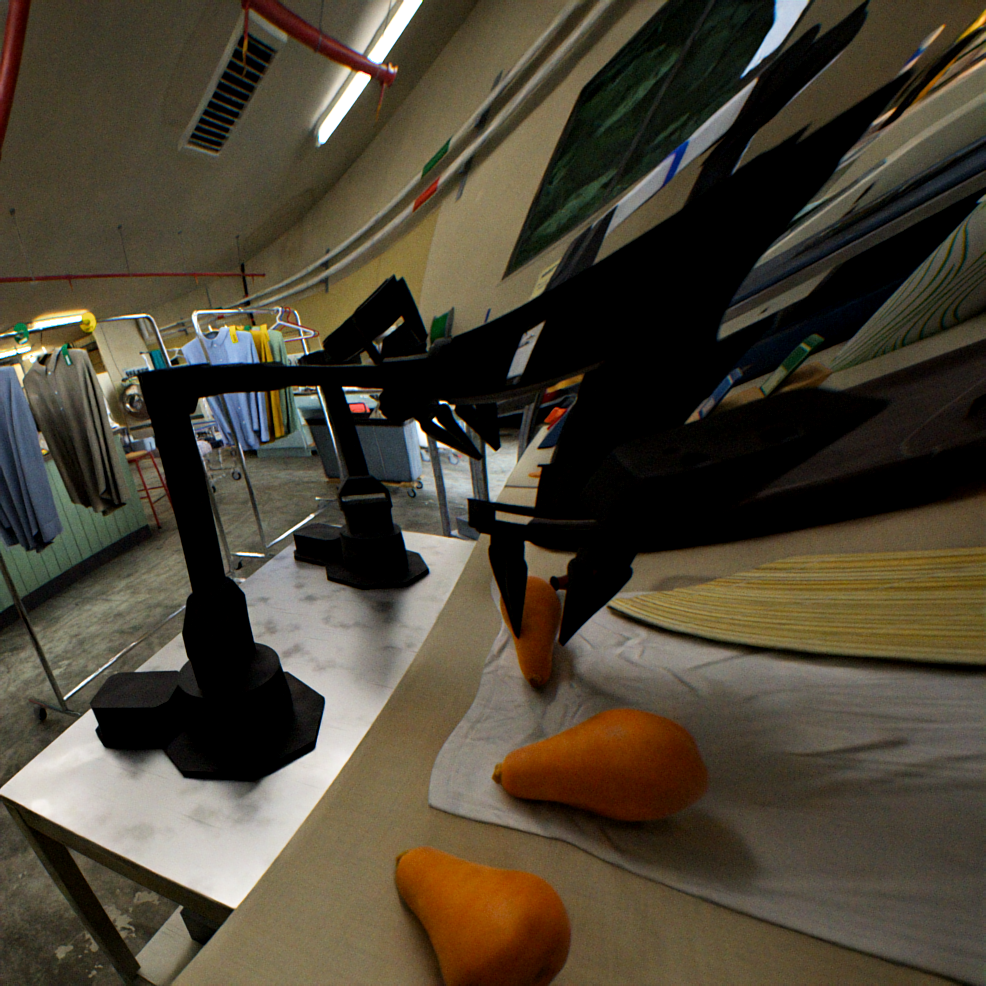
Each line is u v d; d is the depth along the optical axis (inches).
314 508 142.43
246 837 21.63
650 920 7.91
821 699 10.82
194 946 40.45
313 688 27.94
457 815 11.79
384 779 13.53
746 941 7.51
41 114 123.79
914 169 43.33
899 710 10.32
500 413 68.97
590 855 9.25
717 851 8.52
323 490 156.93
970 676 10.69
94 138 134.33
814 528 16.36
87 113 128.51
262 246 242.26
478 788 12.14
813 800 9.06
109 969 50.49
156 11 121.65
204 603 22.29
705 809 9.19
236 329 78.03
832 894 7.88
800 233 44.86
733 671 12.01
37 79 118.39
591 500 9.12
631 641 14.09
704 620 13.41
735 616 13.20
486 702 14.34
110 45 120.84
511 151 194.77
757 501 16.49
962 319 26.26
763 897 7.90
